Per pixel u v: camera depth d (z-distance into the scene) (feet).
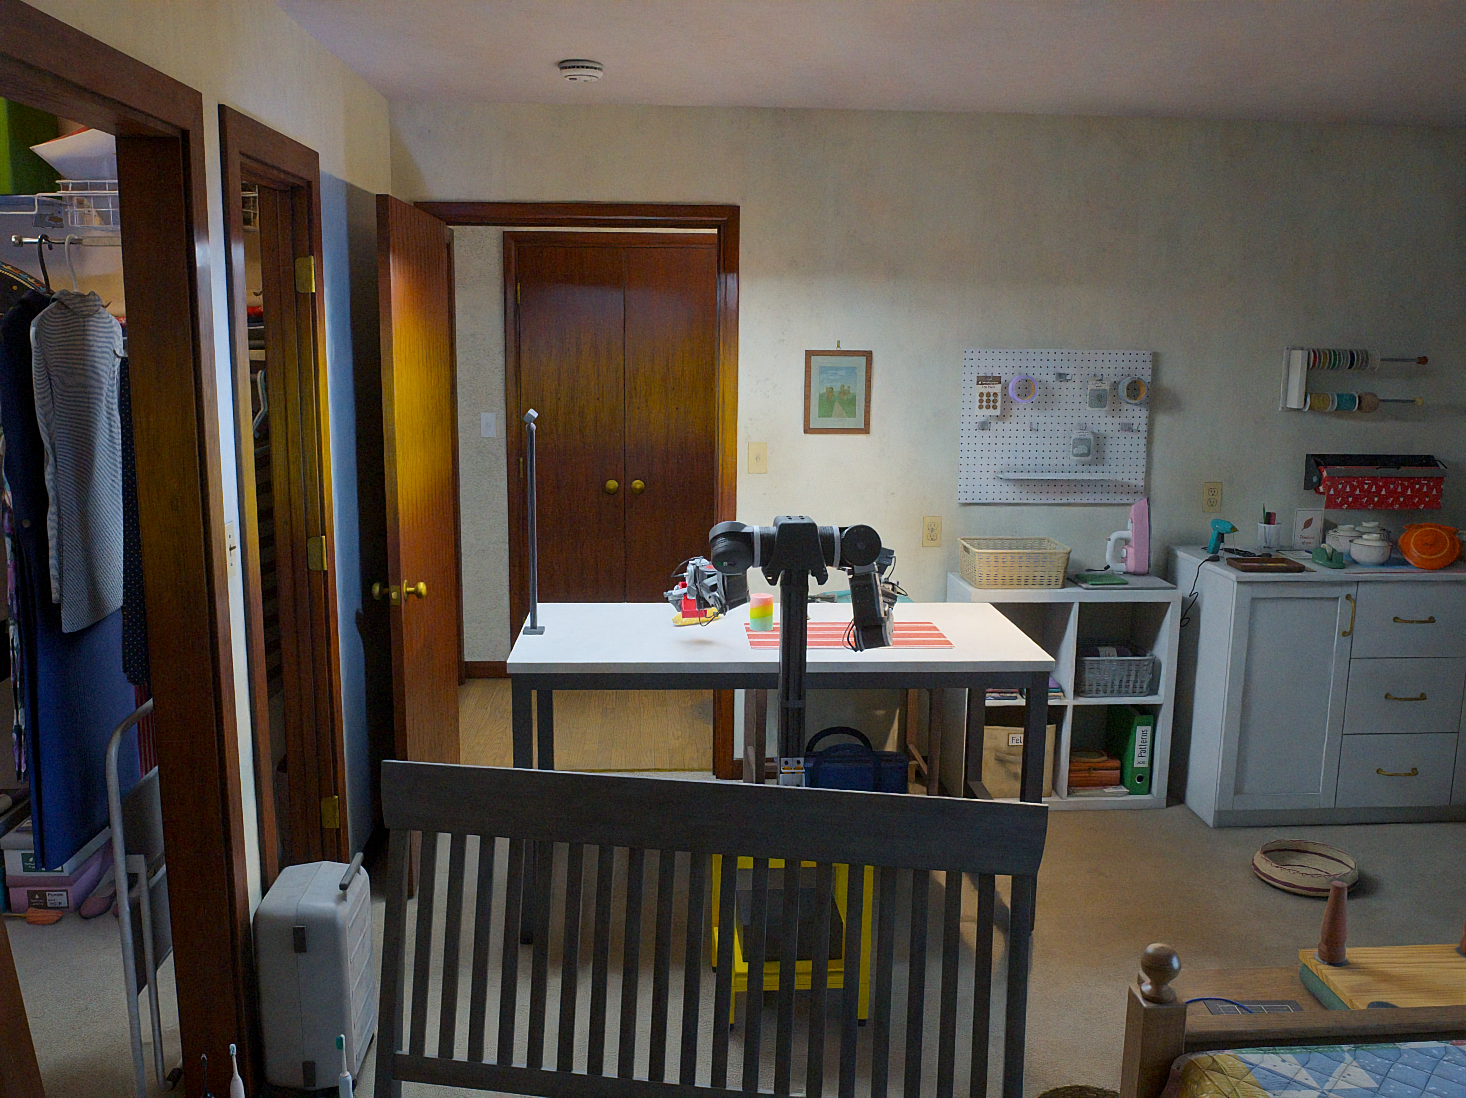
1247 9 9.598
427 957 6.476
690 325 19.377
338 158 11.863
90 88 6.410
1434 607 13.951
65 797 8.460
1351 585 13.846
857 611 9.980
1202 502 15.540
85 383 8.398
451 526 14.866
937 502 15.344
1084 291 14.999
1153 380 15.237
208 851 8.606
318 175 10.952
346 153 12.179
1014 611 15.643
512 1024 6.381
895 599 10.343
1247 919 12.103
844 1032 6.131
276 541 11.235
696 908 6.289
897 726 15.816
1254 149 14.821
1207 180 14.853
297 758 11.577
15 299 11.459
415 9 9.944
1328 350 15.055
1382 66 11.538
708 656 11.268
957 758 14.934
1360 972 7.642
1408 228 15.092
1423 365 15.401
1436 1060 6.234
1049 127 14.641
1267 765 14.191
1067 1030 10.171
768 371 14.948
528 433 11.703
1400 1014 6.551
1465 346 15.390
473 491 19.627
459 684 19.694
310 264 10.807
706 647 11.579
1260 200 14.931
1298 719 14.115
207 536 8.279
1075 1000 10.631
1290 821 14.416
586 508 19.777
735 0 9.612
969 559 14.661
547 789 6.426
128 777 9.481
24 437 7.878
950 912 6.102
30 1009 10.255
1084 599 14.403
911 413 15.135
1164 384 15.253
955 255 14.837
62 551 8.054
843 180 14.612
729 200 14.577
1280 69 11.799
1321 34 10.349
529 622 12.467
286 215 10.702
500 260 19.040
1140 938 11.723
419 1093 9.248
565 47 11.327
